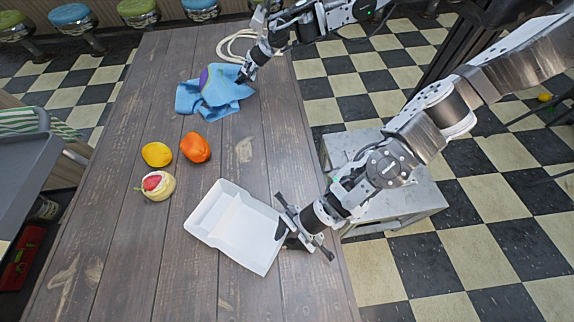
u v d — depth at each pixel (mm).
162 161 562
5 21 1940
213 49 911
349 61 2068
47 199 814
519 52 254
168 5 2389
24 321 417
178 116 703
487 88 294
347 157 919
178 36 983
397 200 815
